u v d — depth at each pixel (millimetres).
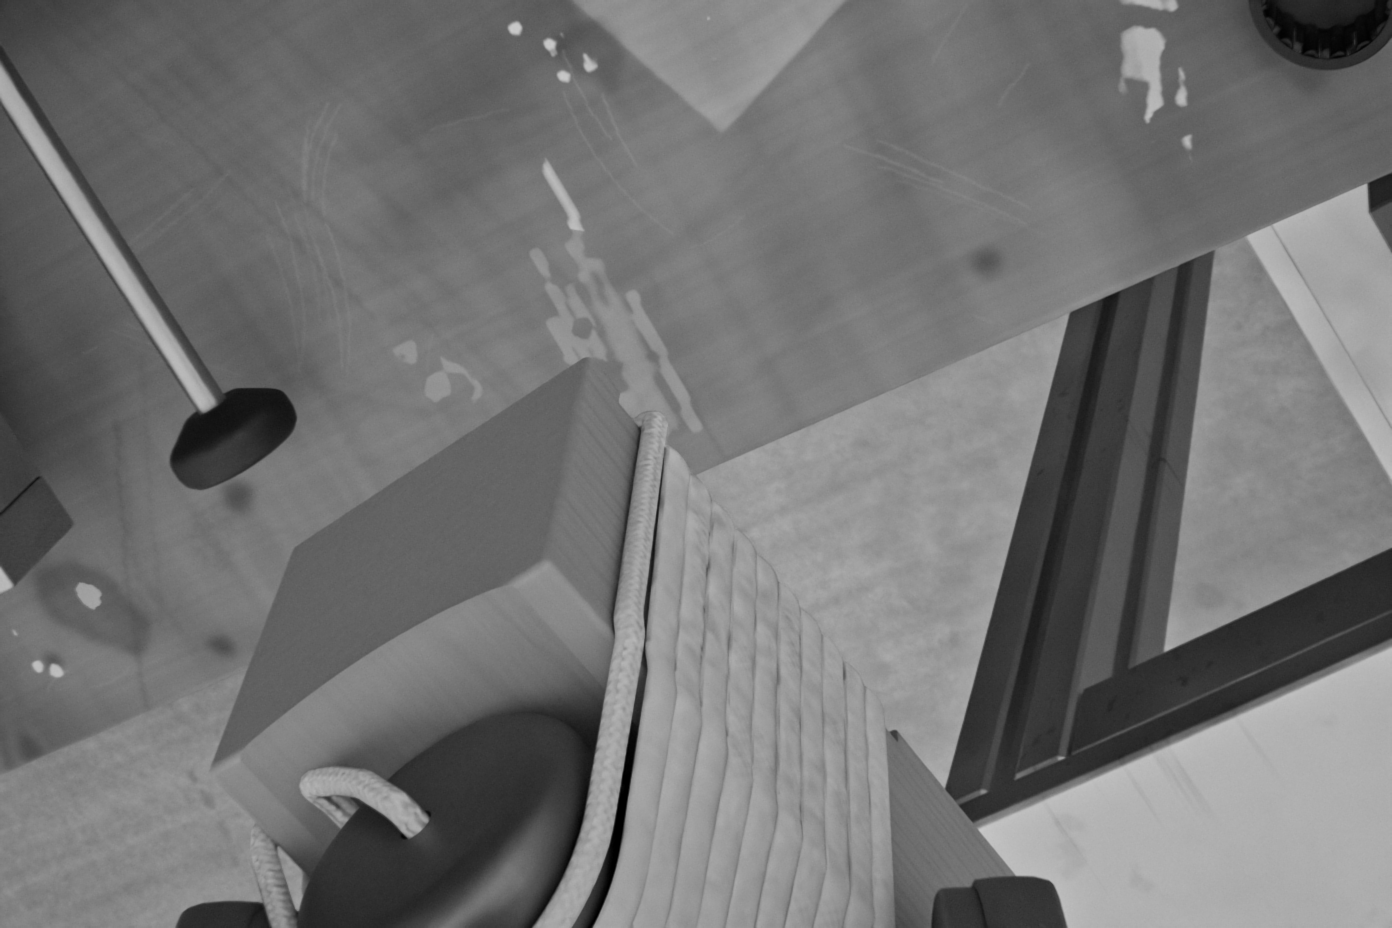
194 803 1821
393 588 216
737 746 208
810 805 215
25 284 625
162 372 627
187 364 586
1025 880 209
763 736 214
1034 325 567
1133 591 756
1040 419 1522
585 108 568
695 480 236
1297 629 618
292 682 214
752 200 569
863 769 232
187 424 590
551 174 577
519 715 202
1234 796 607
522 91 570
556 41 562
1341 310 1288
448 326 602
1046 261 558
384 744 211
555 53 564
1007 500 1552
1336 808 602
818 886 209
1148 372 868
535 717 200
